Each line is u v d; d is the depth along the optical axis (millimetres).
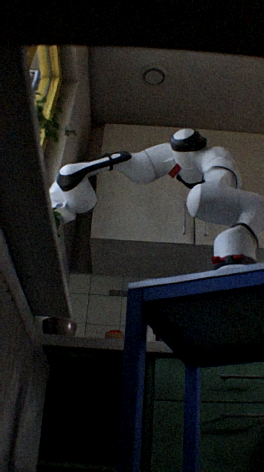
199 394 1371
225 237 1291
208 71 2543
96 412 1975
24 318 982
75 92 2201
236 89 2632
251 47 608
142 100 2748
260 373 1518
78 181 1603
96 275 2361
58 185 1627
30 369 1060
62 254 2091
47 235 1189
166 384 1496
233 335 1293
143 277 2360
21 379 976
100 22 590
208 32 594
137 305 1067
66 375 1794
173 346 1283
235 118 2816
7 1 563
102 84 2662
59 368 1729
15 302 902
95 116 2869
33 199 1072
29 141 920
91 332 2200
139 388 971
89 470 1385
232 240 1277
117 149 2383
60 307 1524
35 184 1028
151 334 2203
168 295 1053
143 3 564
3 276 814
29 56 1528
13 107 848
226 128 2889
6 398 855
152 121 2881
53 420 1852
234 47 610
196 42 609
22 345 982
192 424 1302
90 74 2605
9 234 1194
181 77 2592
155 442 1394
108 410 1981
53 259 1282
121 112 2834
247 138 2454
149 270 2301
